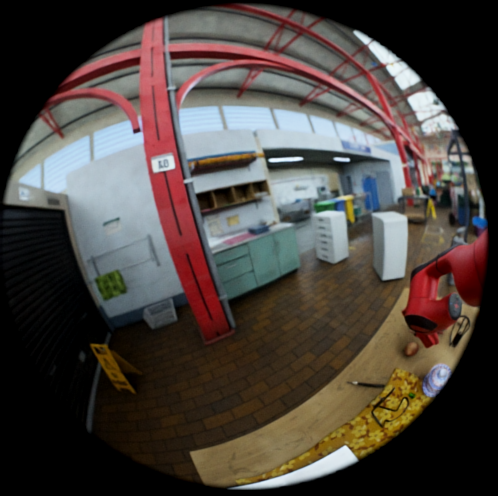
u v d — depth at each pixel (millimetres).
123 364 1186
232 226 2968
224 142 2694
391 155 6201
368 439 135
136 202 2259
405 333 415
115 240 2183
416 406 130
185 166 1497
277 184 7195
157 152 1321
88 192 1866
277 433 271
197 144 2511
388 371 320
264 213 3198
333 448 161
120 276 1881
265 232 2610
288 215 7630
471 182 1293
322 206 4385
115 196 2094
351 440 161
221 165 2659
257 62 1610
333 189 10704
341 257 2835
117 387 1017
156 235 2461
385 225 1656
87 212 1908
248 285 2537
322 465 114
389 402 212
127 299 2342
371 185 5521
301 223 6943
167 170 1392
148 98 1140
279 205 7342
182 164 1486
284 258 2754
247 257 2470
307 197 8010
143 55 888
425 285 256
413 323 247
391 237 1655
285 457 180
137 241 2164
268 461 176
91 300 1905
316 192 8247
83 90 745
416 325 237
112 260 2189
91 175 1840
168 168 1384
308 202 7239
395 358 348
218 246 2463
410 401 162
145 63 956
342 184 9080
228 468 160
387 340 441
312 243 4230
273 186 7123
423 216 3113
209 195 2608
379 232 1883
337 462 106
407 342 373
